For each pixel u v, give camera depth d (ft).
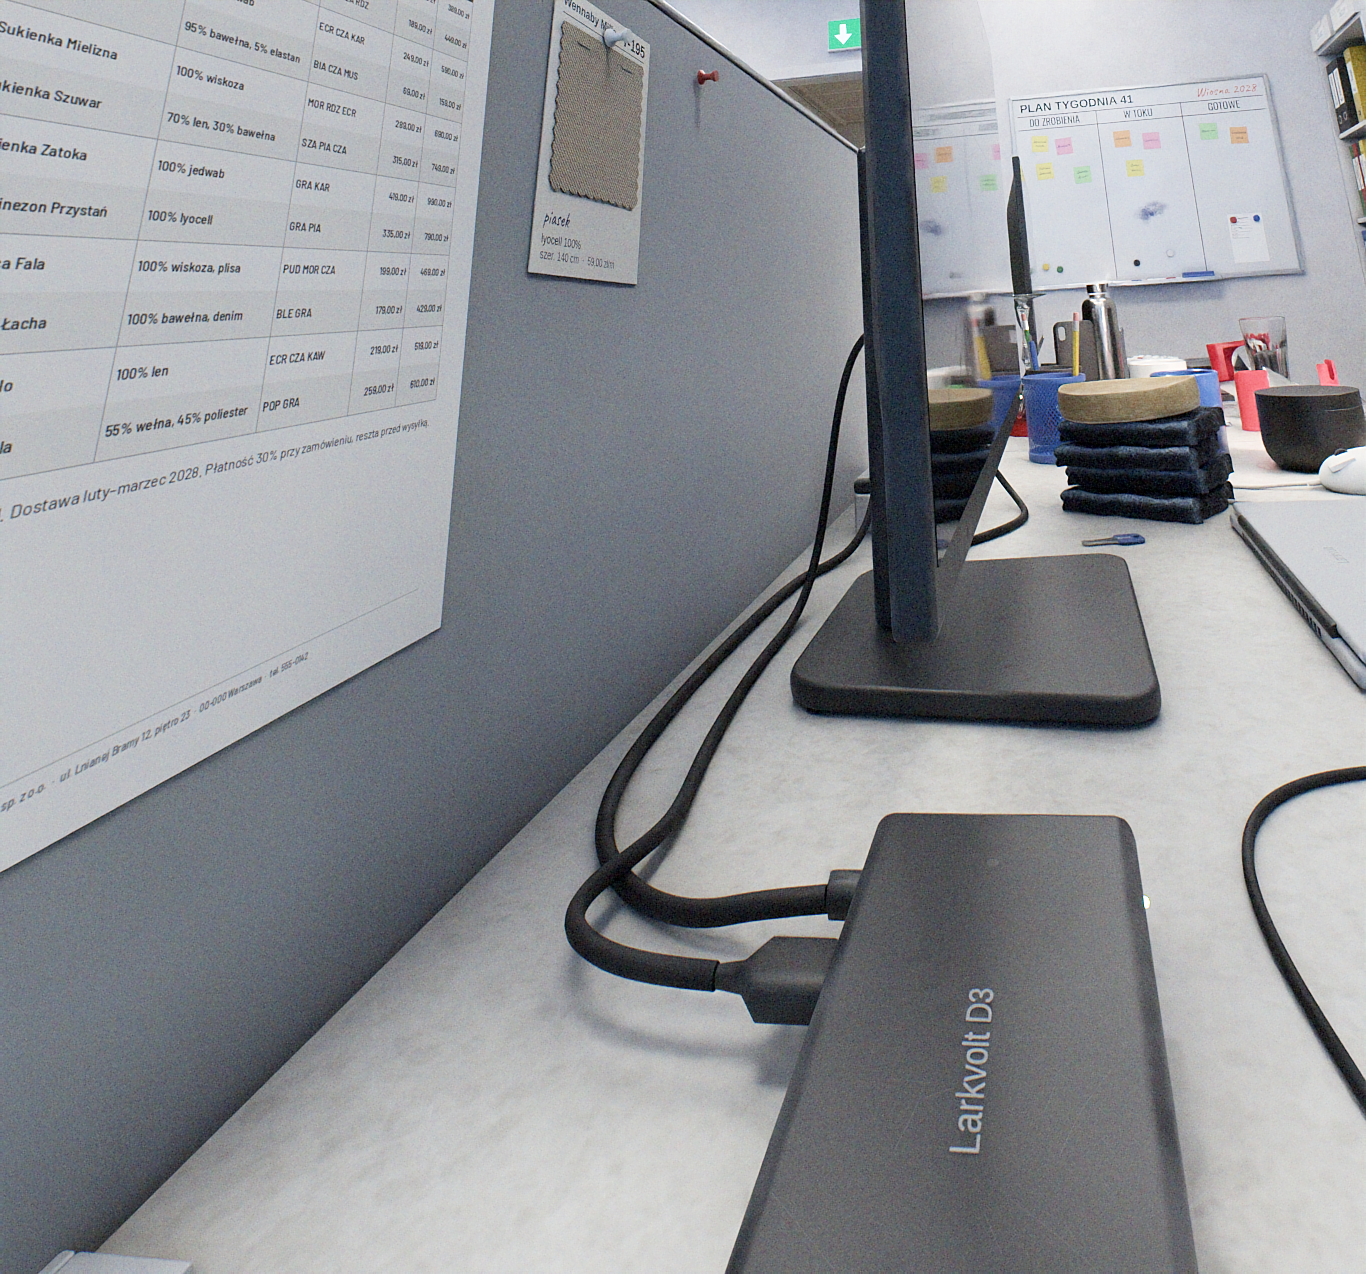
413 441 1.007
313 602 0.855
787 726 1.336
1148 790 1.101
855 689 1.356
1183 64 12.959
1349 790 1.074
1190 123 12.638
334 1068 0.755
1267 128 12.449
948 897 0.779
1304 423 2.900
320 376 0.891
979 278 1.598
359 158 0.972
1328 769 1.123
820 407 2.687
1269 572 1.913
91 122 0.700
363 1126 0.697
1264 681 1.385
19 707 0.613
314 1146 0.683
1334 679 1.377
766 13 14.280
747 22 14.285
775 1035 0.761
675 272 1.760
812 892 0.861
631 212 1.592
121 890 0.666
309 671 0.843
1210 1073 0.697
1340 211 12.009
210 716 0.744
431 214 1.076
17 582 0.619
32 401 0.640
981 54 2.417
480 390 1.137
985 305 1.666
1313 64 12.664
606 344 1.464
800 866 0.993
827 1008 0.664
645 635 1.490
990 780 1.148
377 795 0.909
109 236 0.704
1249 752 1.176
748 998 0.735
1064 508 2.582
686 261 1.819
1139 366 3.932
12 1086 0.589
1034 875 0.802
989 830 0.875
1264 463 3.103
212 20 0.813
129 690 0.684
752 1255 0.491
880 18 0.974
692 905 0.890
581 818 1.119
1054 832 0.864
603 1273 0.578
